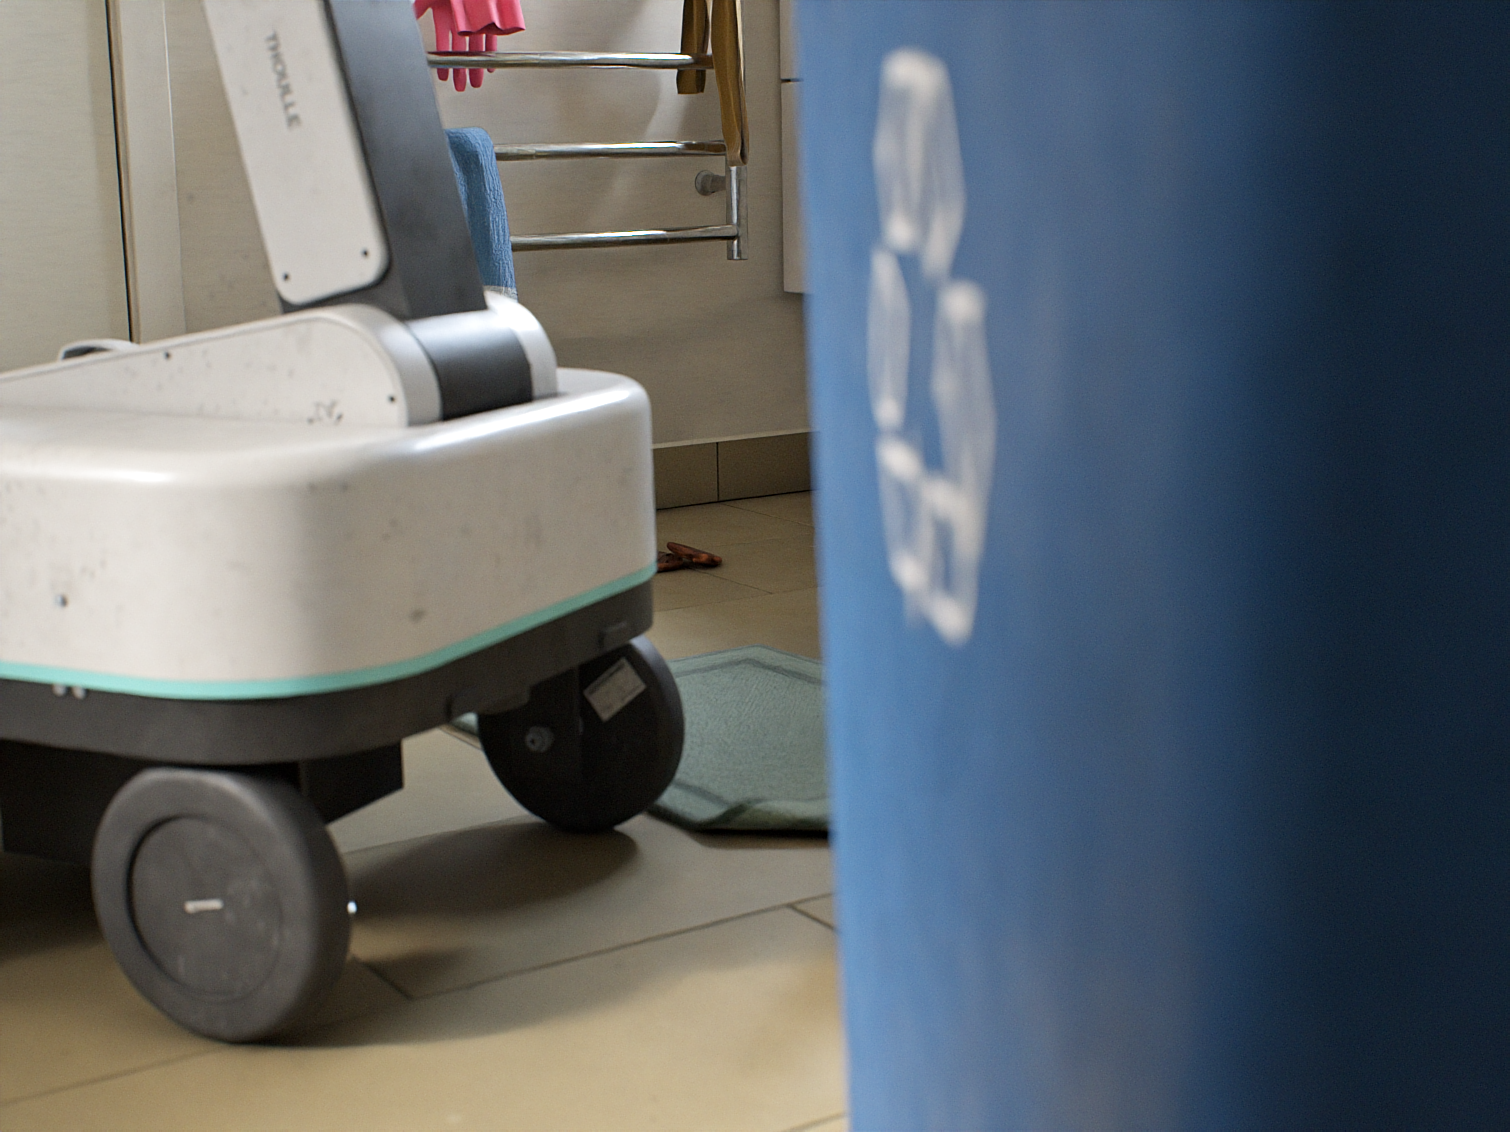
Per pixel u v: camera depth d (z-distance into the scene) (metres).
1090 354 0.347
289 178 1.433
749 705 2.113
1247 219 0.280
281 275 1.450
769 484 3.354
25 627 1.334
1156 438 0.308
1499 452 0.285
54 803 1.537
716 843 1.723
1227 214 0.282
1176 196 0.291
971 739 0.483
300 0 1.403
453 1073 1.308
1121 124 0.317
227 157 2.804
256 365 1.423
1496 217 0.278
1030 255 0.390
